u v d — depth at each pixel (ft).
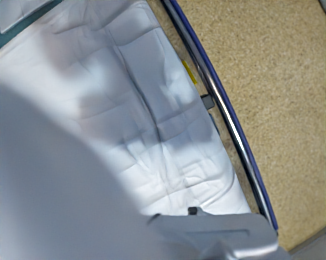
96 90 1.232
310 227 4.083
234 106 3.666
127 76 1.220
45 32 1.173
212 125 1.424
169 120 1.257
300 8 3.341
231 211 1.338
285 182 3.891
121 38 1.180
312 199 3.963
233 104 3.660
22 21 1.164
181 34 1.636
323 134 3.736
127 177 1.314
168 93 1.231
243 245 0.516
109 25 1.169
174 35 3.482
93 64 1.208
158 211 1.349
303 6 3.330
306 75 3.558
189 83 1.303
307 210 4.005
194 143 1.276
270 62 3.535
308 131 3.728
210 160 1.296
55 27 1.169
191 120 1.259
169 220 0.681
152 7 3.402
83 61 1.205
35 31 1.170
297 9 3.348
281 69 3.551
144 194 1.331
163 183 1.319
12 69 1.207
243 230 0.611
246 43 3.489
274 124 3.711
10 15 1.118
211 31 3.465
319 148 3.782
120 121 1.261
